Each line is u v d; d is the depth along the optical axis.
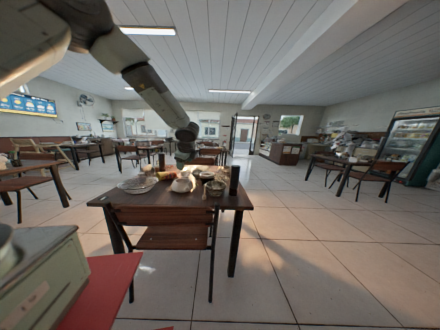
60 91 3.478
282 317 0.643
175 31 1.526
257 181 2.524
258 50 1.884
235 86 3.327
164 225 0.555
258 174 2.976
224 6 1.251
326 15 1.232
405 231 1.274
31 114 2.899
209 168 1.261
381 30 1.471
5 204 1.483
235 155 5.575
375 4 0.976
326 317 0.648
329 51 1.526
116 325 0.600
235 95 4.092
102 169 2.987
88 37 0.201
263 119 5.318
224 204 0.623
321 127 5.291
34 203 1.552
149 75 0.266
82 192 1.862
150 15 1.372
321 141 4.911
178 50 1.942
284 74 2.130
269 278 0.817
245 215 1.448
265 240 1.112
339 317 0.650
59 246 0.195
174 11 1.318
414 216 1.529
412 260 0.969
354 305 0.698
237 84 3.188
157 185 0.821
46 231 0.204
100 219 1.309
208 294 0.696
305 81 2.893
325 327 0.614
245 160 4.555
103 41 0.207
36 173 2.586
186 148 0.447
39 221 1.255
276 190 2.136
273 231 1.219
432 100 2.603
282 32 1.543
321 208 1.638
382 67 2.230
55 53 0.173
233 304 0.687
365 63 2.127
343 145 3.859
